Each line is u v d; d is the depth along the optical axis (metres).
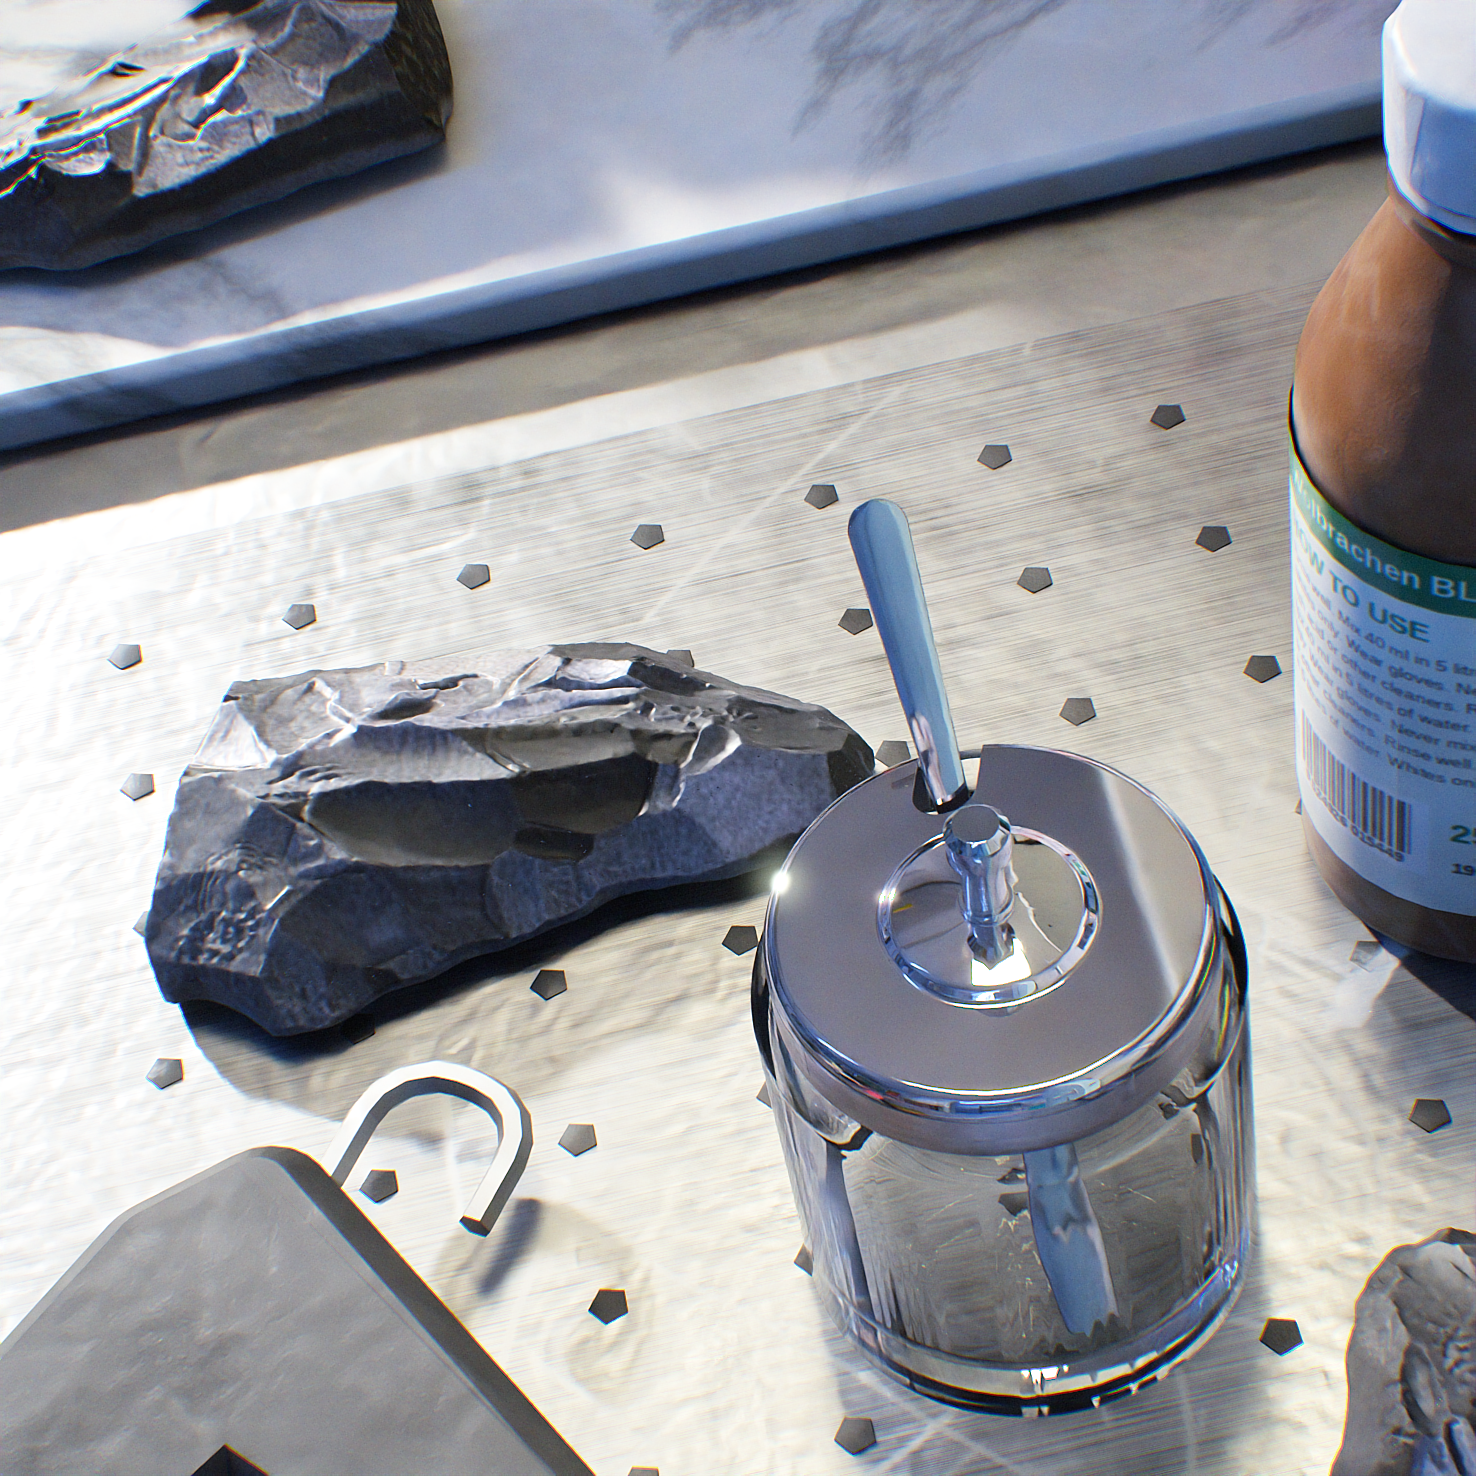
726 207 0.610
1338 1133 0.488
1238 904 0.515
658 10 0.646
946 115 0.617
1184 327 0.589
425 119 0.619
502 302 0.606
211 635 0.575
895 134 0.616
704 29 0.640
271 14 0.624
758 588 0.566
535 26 0.647
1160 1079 0.422
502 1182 0.486
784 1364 0.477
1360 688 0.463
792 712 0.535
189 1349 0.466
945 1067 0.417
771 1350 0.479
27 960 0.538
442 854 0.521
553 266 0.606
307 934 0.516
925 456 0.579
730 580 0.568
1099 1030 0.417
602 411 0.600
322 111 0.613
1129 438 0.575
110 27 0.664
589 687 0.533
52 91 0.654
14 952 0.540
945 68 0.625
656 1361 0.480
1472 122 0.394
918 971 0.425
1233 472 0.568
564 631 0.566
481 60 0.643
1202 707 0.538
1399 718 0.462
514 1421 0.453
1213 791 0.528
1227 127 0.607
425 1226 0.499
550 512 0.582
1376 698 0.462
